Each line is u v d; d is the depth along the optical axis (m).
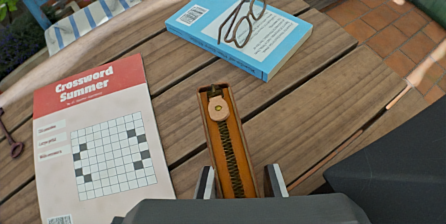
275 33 0.442
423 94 1.208
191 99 0.431
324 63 0.445
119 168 0.387
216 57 0.465
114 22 0.518
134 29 0.504
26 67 1.085
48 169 0.392
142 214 0.120
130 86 0.443
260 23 0.453
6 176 0.398
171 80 0.449
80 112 0.430
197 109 0.424
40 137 0.417
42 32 1.073
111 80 0.451
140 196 0.369
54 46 0.817
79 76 0.461
